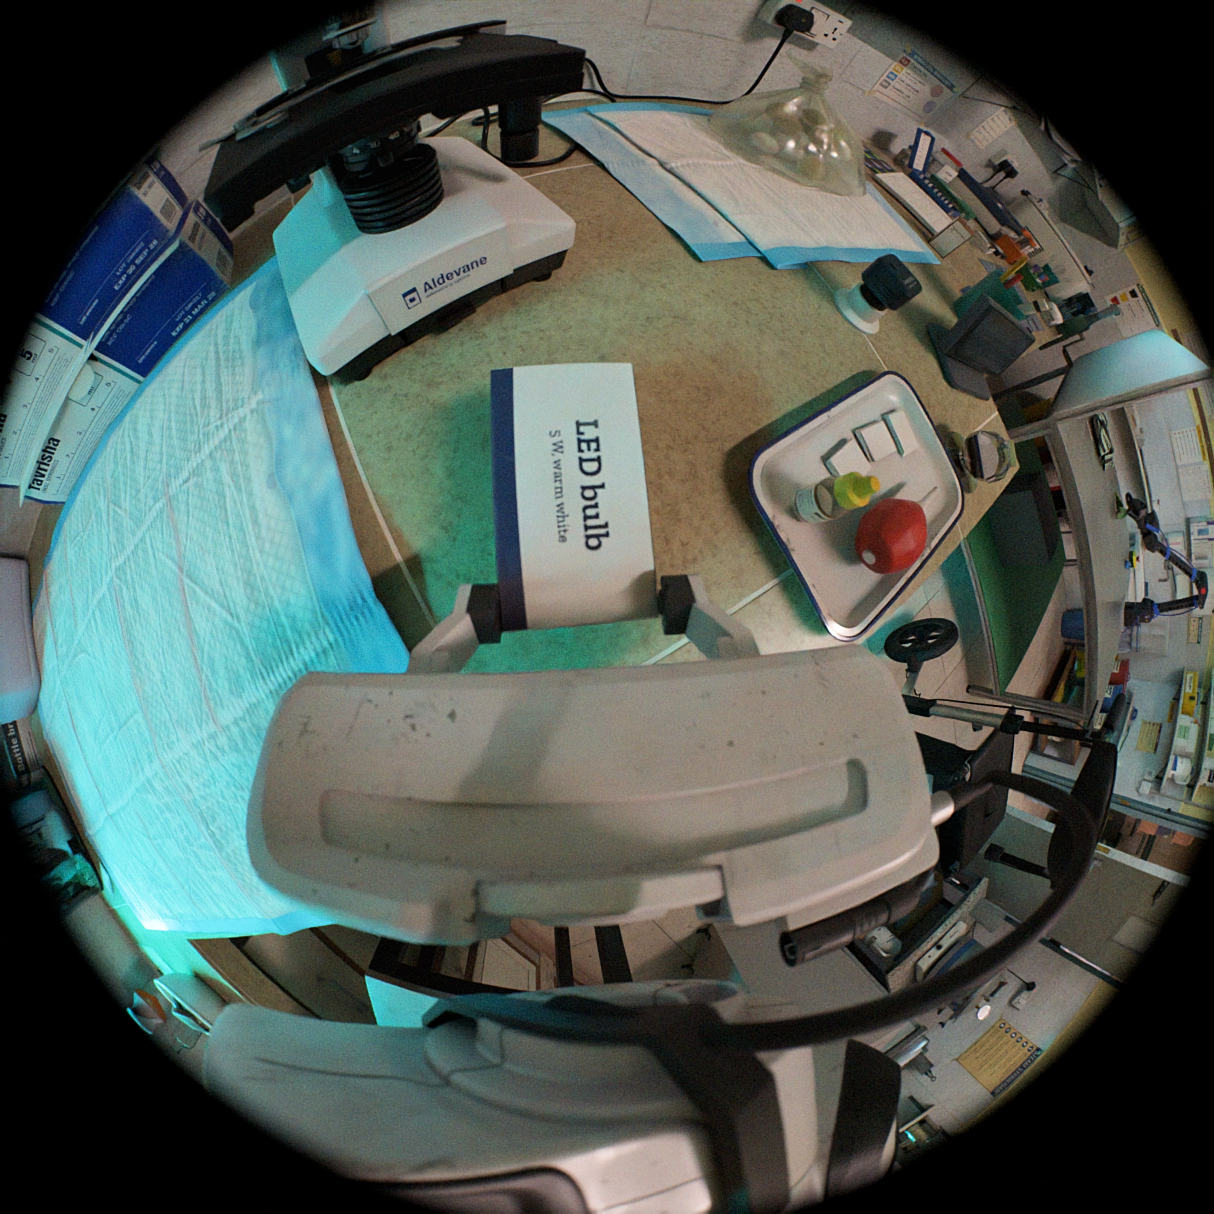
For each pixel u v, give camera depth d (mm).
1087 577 587
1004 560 1092
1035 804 1669
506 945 940
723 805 83
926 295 270
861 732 92
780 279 235
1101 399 326
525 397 148
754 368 230
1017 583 1144
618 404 154
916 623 1201
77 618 124
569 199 209
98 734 129
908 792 77
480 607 134
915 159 255
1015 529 980
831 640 238
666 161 210
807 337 238
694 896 60
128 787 134
